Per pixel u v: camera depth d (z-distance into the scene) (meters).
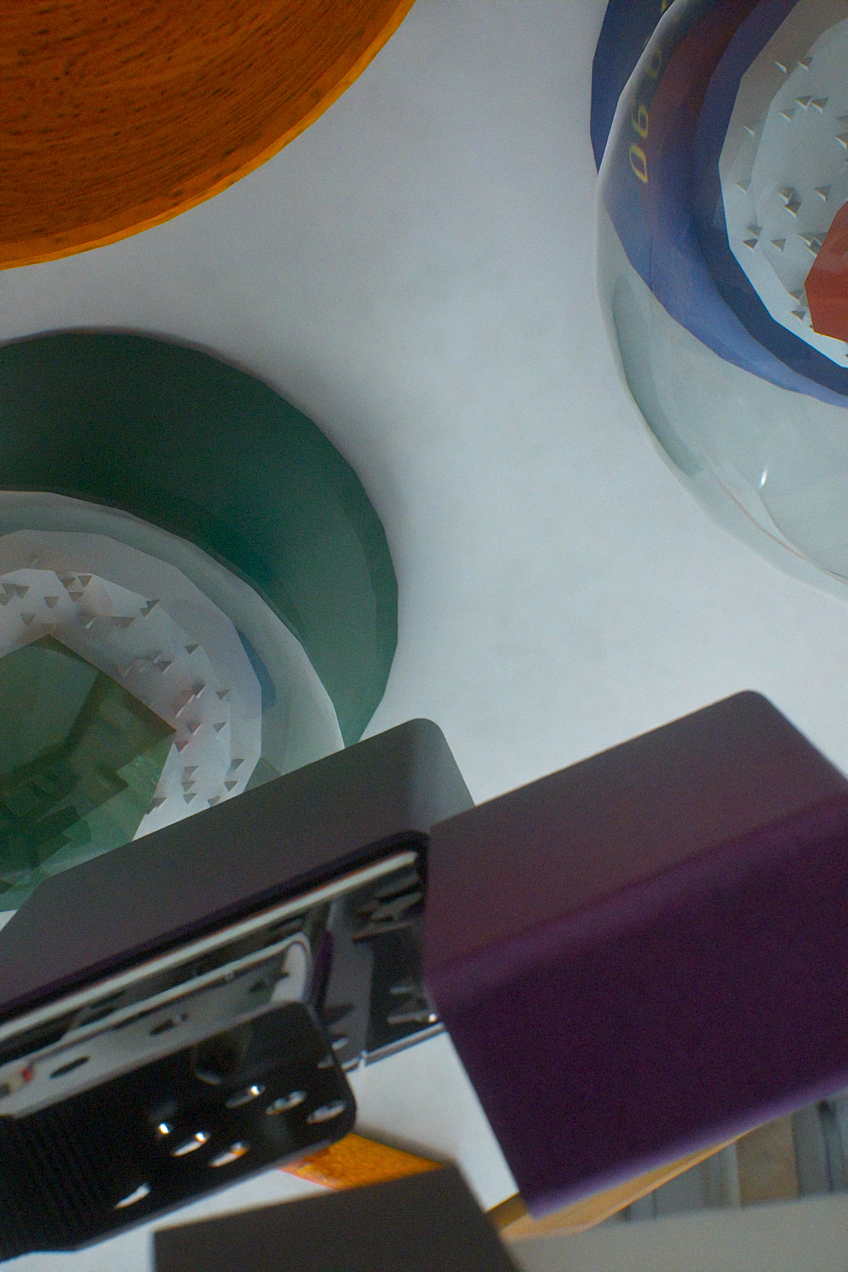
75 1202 0.095
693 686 0.288
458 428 0.275
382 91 0.258
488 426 0.275
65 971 0.109
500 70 0.256
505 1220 0.330
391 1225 0.058
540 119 0.258
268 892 0.107
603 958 0.077
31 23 0.236
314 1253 0.057
